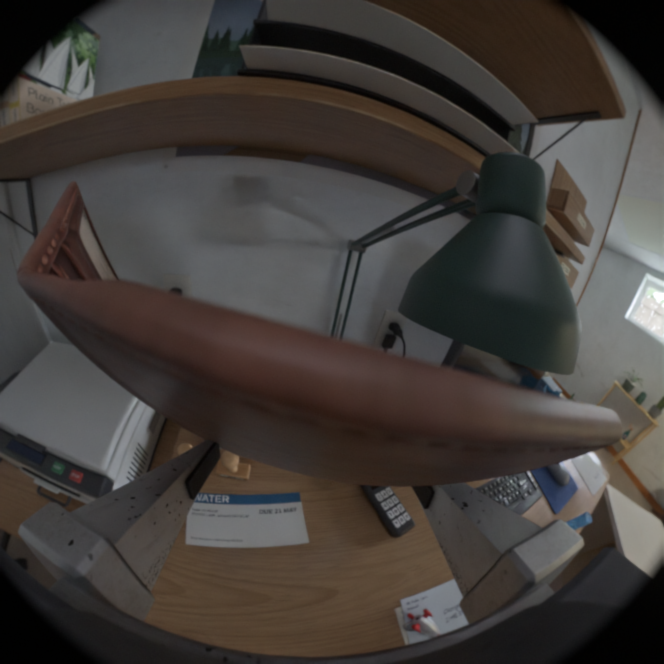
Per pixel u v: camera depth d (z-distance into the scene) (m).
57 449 0.163
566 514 0.264
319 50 0.103
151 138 0.182
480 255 0.089
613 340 1.436
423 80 0.120
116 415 0.272
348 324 0.534
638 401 0.904
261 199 0.351
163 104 0.098
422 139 0.150
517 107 0.096
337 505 0.333
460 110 0.103
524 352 0.071
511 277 0.076
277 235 0.395
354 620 0.152
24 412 0.159
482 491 0.355
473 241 0.096
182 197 0.315
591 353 1.781
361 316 0.527
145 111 0.101
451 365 0.401
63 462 0.164
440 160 0.188
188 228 0.351
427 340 0.606
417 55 0.088
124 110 0.085
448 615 0.142
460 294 0.089
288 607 0.162
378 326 0.551
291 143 0.259
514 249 0.080
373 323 0.544
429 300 0.105
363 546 0.269
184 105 0.110
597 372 1.649
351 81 0.108
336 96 0.120
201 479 0.069
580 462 0.412
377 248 0.438
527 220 0.083
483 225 0.097
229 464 0.300
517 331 0.072
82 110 0.060
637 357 1.062
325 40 0.087
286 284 0.455
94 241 0.062
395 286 0.495
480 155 0.155
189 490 0.060
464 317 0.087
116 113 0.084
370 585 0.207
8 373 0.373
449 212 0.177
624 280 1.236
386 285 0.490
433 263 0.114
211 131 0.198
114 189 0.258
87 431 0.219
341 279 0.467
